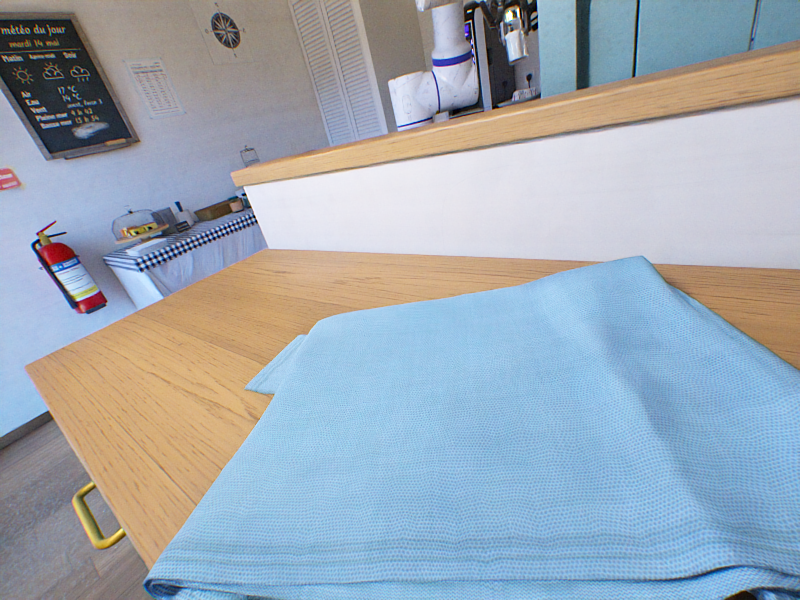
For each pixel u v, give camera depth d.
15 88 1.914
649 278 0.294
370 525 0.196
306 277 0.582
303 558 0.189
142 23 2.296
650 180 0.359
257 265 0.709
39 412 2.154
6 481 1.787
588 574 0.157
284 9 2.997
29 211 2.018
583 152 0.381
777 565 0.138
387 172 0.542
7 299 1.996
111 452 0.313
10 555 1.391
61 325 2.181
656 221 0.373
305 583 0.180
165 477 0.272
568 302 0.306
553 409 0.232
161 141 2.453
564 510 0.182
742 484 0.169
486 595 0.160
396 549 0.183
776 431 0.182
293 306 0.494
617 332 0.267
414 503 0.201
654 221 0.374
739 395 0.204
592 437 0.209
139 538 0.231
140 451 0.305
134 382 0.413
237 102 2.802
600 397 0.228
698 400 0.211
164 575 0.186
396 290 0.460
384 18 2.823
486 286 0.413
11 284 2.000
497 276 0.428
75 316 2.225
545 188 0.421
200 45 2.560
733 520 0.155
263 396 0.331
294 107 3.178
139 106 2.337
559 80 0.458
